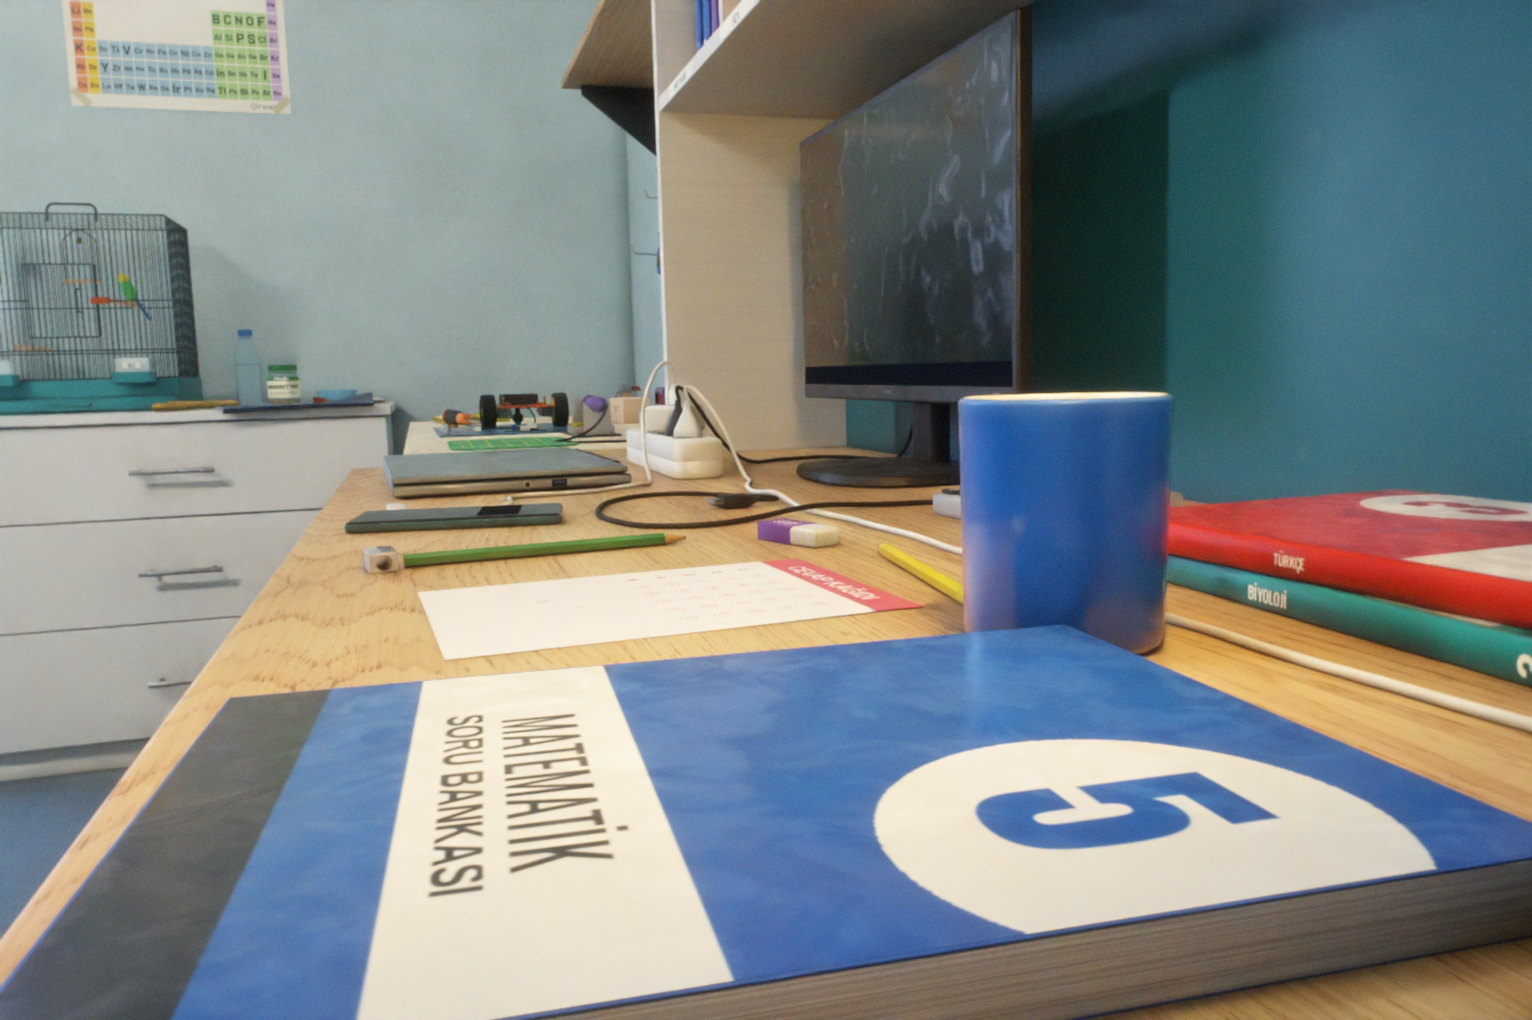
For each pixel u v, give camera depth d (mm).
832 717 297
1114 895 194
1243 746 267
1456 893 202
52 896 240
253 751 282
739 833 224
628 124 2599
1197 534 514
